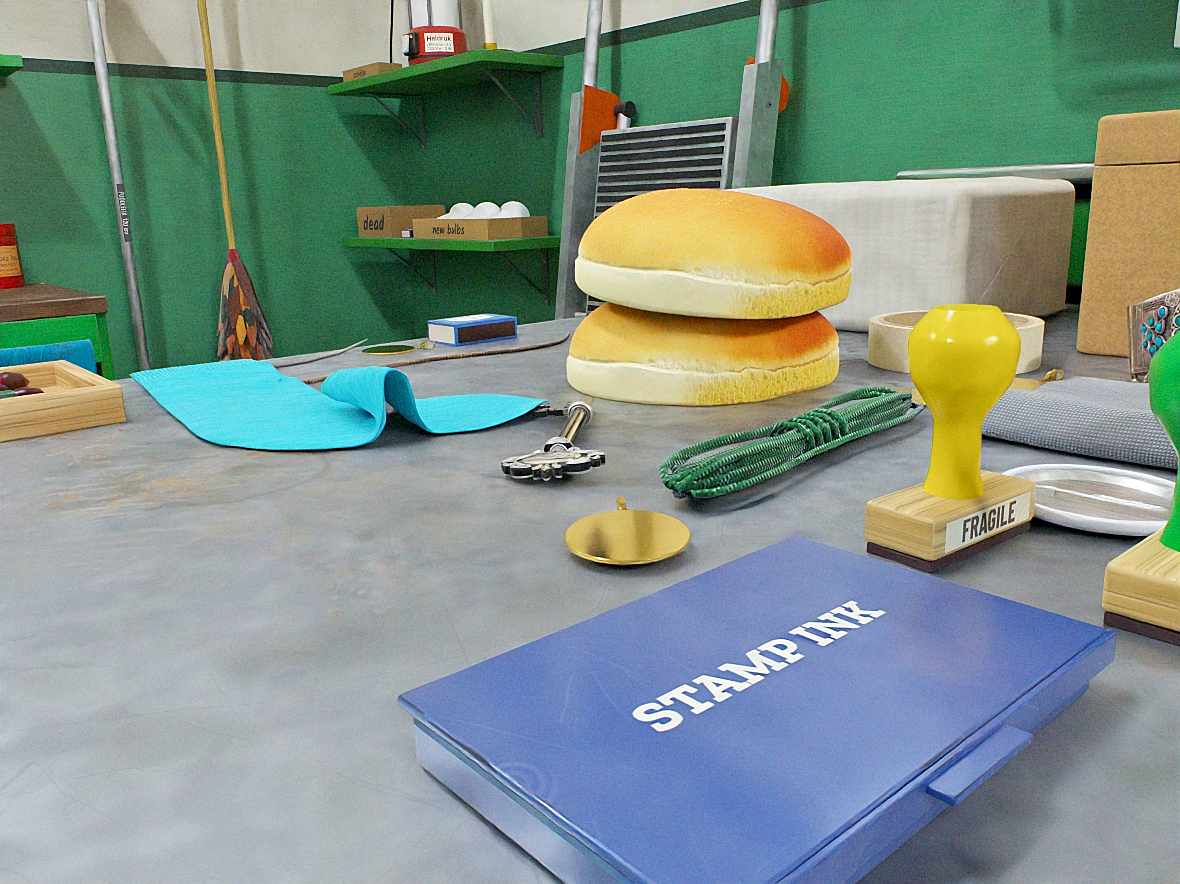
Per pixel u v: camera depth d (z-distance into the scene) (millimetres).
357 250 2030
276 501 317
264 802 157
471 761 150
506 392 484
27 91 1590
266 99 1850
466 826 149
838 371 511
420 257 2079
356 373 397
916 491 258
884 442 366
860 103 1200
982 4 1062
